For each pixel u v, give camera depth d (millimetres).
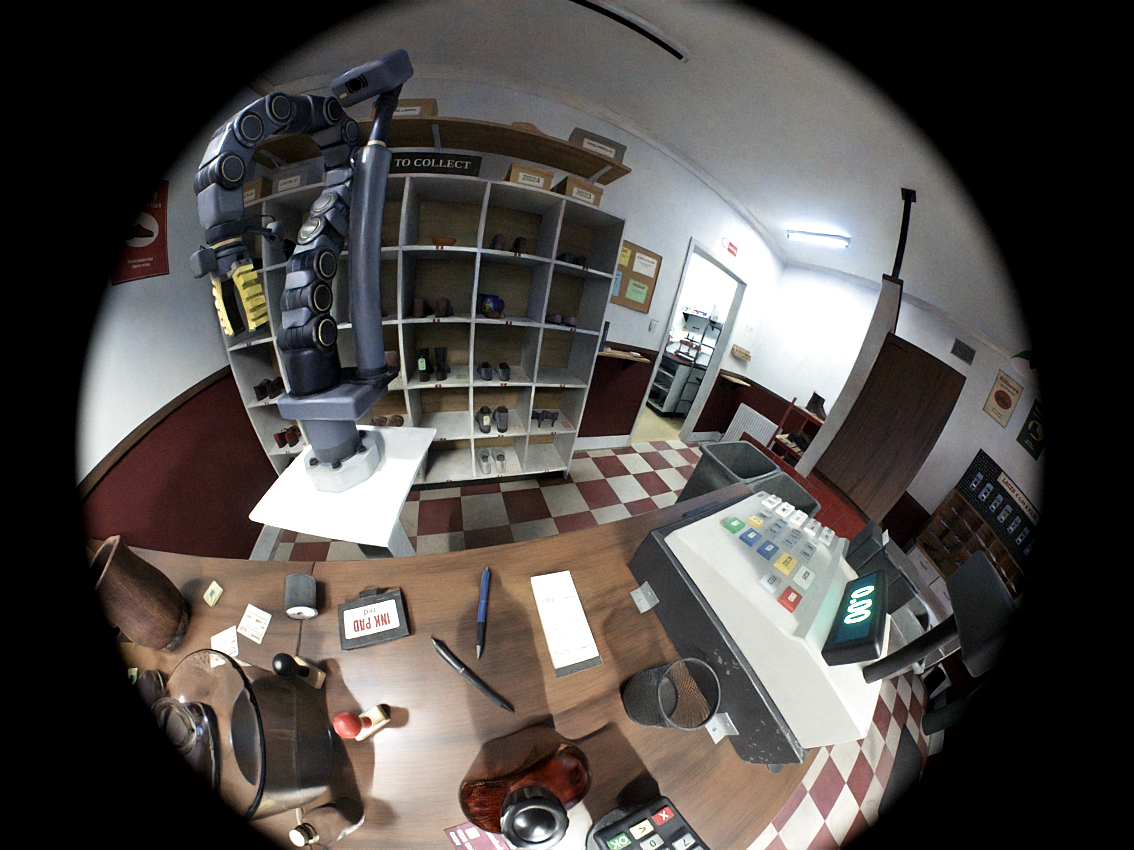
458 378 1253
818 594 169
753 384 2533
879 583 112
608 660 256
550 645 258
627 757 147
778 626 152
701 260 2807
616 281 1450
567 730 175
